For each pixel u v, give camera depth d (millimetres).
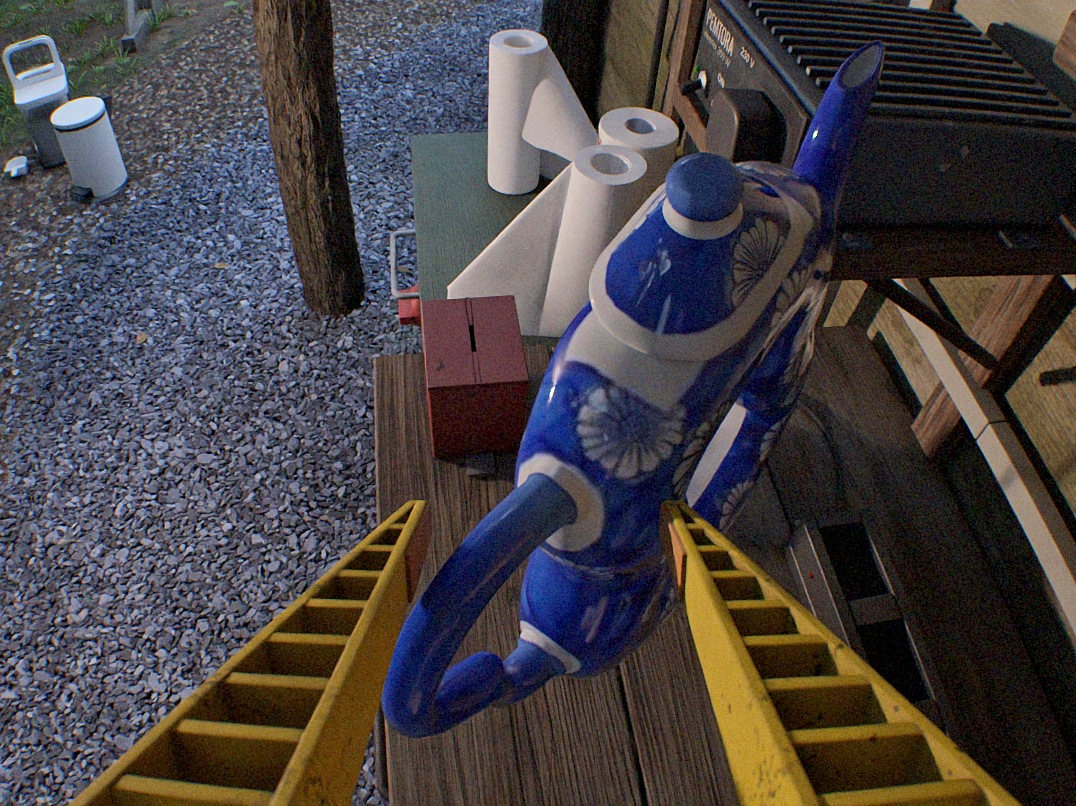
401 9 3199
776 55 426
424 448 676
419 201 1241
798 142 394
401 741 512
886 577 554
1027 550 593
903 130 388
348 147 2455
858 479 672
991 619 582
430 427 638
